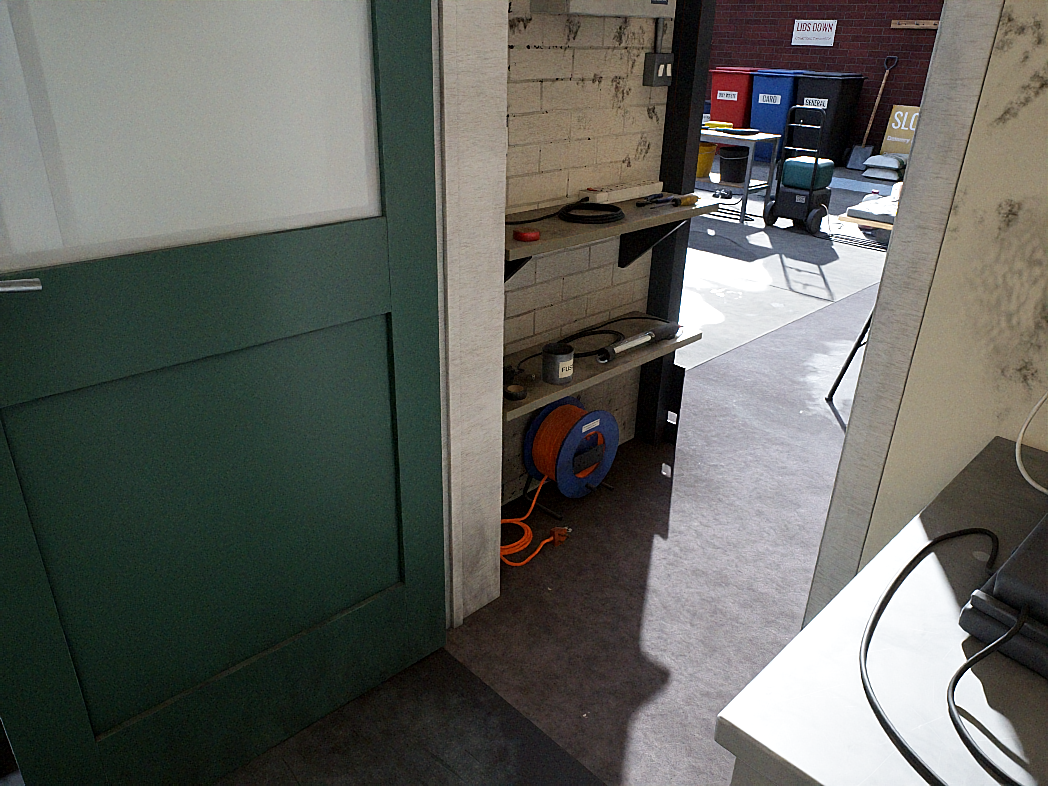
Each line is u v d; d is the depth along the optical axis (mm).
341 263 1277
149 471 1185
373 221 1293
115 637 1238
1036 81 694
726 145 9108
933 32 7919
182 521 1251
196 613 1326
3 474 1033
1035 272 736
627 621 1897
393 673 1707
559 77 1945
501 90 1447
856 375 3316
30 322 995
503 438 2245
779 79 8397
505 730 1593
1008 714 461
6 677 1125
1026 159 716
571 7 1728
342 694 1619
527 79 1873
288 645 1473
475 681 1711
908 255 815
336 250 1263
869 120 8601
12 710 1148
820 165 5524
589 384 2015
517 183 1960
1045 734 448
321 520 1445
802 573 2084
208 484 1260
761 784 461
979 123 734
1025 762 430
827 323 3910
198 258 1115
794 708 461
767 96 8555
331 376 1354
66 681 1191
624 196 2152
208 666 1379
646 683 1718
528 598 1965
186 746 1388
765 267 4827
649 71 2148
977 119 734
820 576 1008
